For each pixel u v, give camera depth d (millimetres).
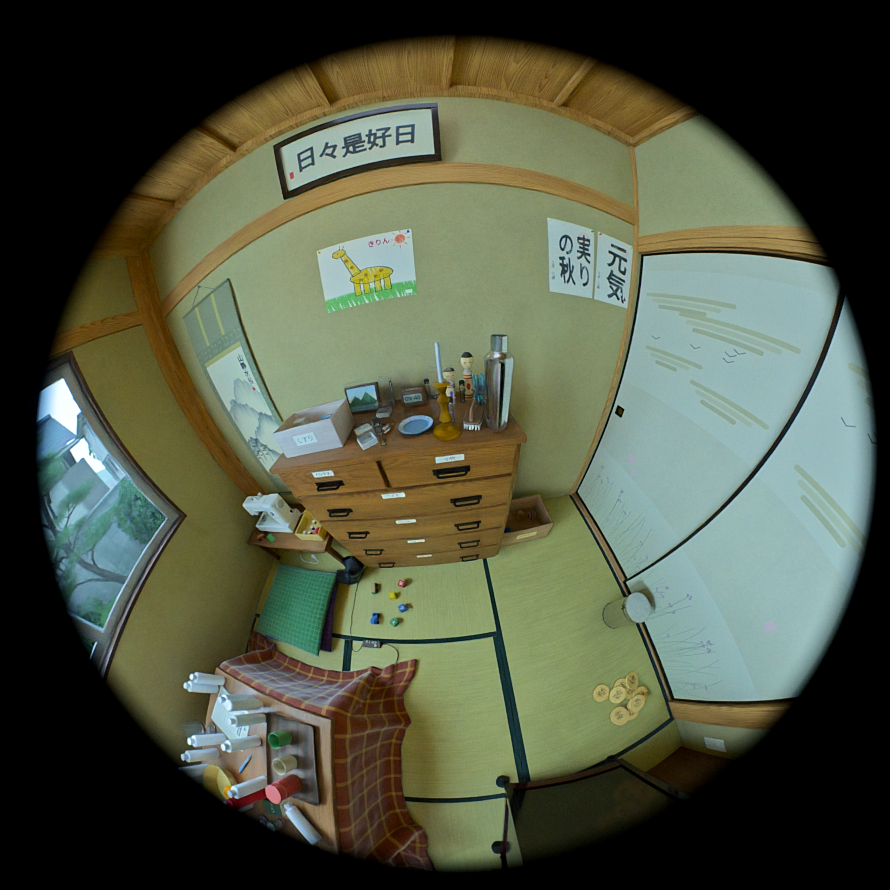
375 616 889
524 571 1098
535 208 389
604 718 310
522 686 566
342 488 619
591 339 753
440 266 544
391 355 745
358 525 770
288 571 977
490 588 1039
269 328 549
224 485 833
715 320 276
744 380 238
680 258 284
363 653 722
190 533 507
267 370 659
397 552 964
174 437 477
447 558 1069
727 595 239
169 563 320
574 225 417
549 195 343
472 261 539
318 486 587
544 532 1216
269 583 972
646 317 588
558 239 468
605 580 933
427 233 455
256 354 597
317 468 547
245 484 1020
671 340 503
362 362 743
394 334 692
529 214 408
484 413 688
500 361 443
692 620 350
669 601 511
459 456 584
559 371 858
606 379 895
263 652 519
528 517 1391
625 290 578
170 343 345
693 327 378
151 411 320
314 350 666
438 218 419
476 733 389
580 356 810
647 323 596
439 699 545
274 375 684
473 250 511
